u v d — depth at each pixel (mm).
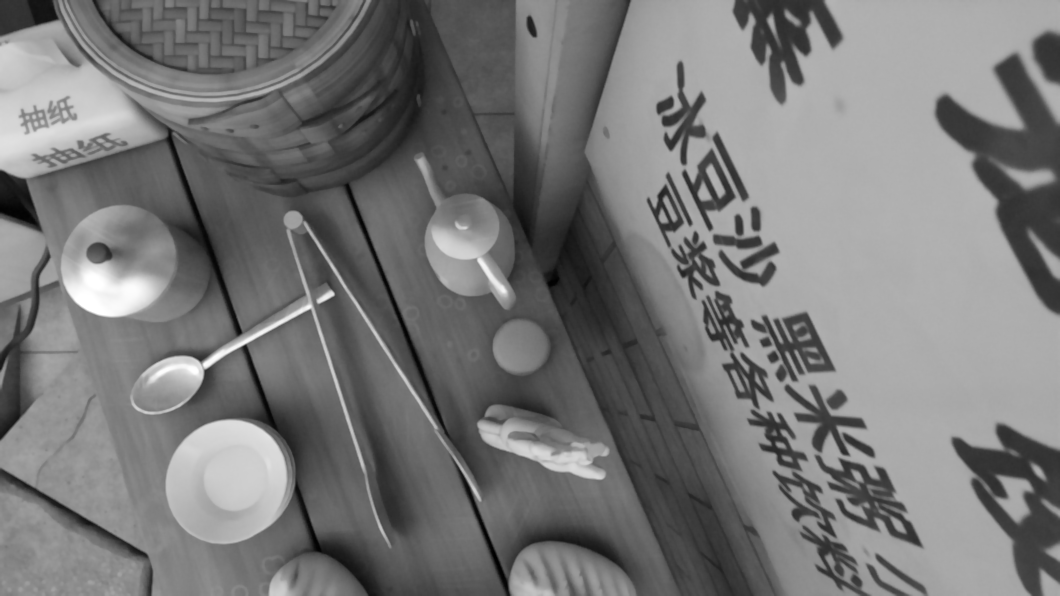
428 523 513
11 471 1179
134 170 553
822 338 275
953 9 153
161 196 550
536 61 433
